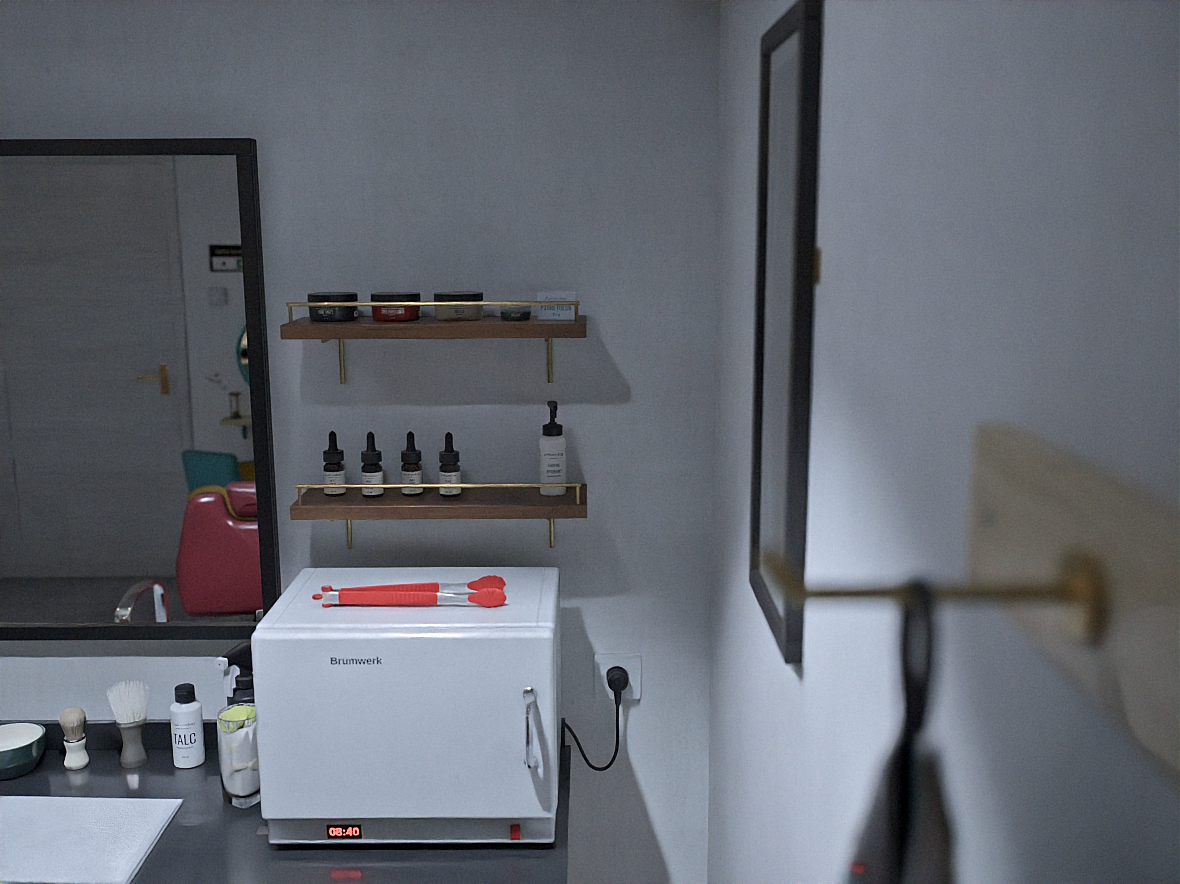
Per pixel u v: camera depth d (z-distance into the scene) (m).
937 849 0.416
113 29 1.815
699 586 1.981
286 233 1.872
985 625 0.611
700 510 1.957
